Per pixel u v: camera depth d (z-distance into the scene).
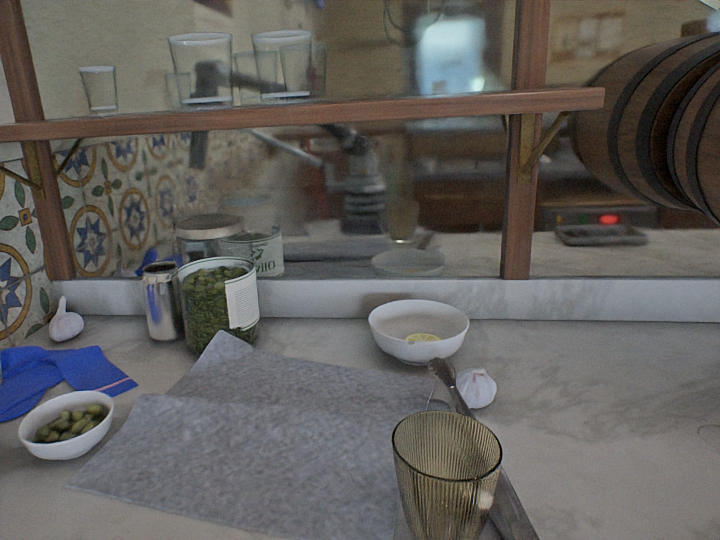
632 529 0.423
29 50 0.812
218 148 0.810
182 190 0.843
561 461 0.501
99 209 0.879
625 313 0.772
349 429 0.548
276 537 0.436
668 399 0.586
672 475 0.477
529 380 0.640
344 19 0.721
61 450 0.518
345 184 0.795
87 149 0.848
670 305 0.757
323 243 0.830
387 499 0.465
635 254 0.754
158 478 0.510
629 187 0.727
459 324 0.715
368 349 0.745
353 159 0.781
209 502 0.475
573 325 0.774
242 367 0.710
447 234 0.792
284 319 0.865
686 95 0.659
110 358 0.769
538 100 0.518
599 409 0.575
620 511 0.440
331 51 0.737
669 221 0.733
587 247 0.763
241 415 0.582
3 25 0.792
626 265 0.761
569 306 0.783
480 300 0.804
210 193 0.836
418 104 0.539
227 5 0.741
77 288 0.923
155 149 0.828
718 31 0.654
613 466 0.491
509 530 0.423
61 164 0.865
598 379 0.632
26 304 0.863
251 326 0.753
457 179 0.764
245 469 0.515
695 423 0.544
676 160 0.655
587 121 0.710
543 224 0.763
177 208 0.854
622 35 0.672
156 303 0.781
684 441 0.519
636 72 0.682
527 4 0.666
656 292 0.755
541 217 0.760
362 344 0.761
